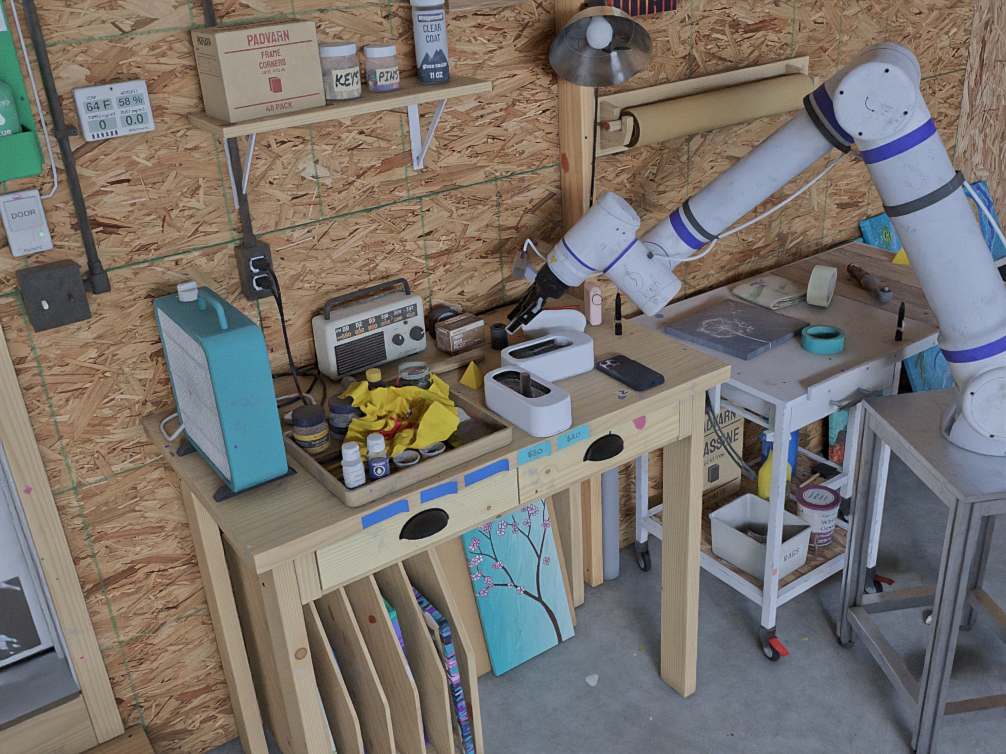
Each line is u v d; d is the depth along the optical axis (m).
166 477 2.086
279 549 1.581
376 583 2.261
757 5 2.594
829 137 1.903
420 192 2.205
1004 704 2.195
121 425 1.992
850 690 2.450
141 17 1.762
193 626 2.245
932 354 3.211
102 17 1.727
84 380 1.920
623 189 2.543
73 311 1.815
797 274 2.841
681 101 2.419
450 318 2.223
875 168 1.775
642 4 2.357
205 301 1.732
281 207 2.031
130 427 2.004
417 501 1.711
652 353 2.144
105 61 1.753
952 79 3.182
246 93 1.759
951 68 3.160
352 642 2.077
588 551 2.826
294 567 1.655
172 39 1.804
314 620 2.012
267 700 2.274
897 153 1.733
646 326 2.577
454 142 2.212
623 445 1.992
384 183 2.147
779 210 2.915
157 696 2.253
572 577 2.746
